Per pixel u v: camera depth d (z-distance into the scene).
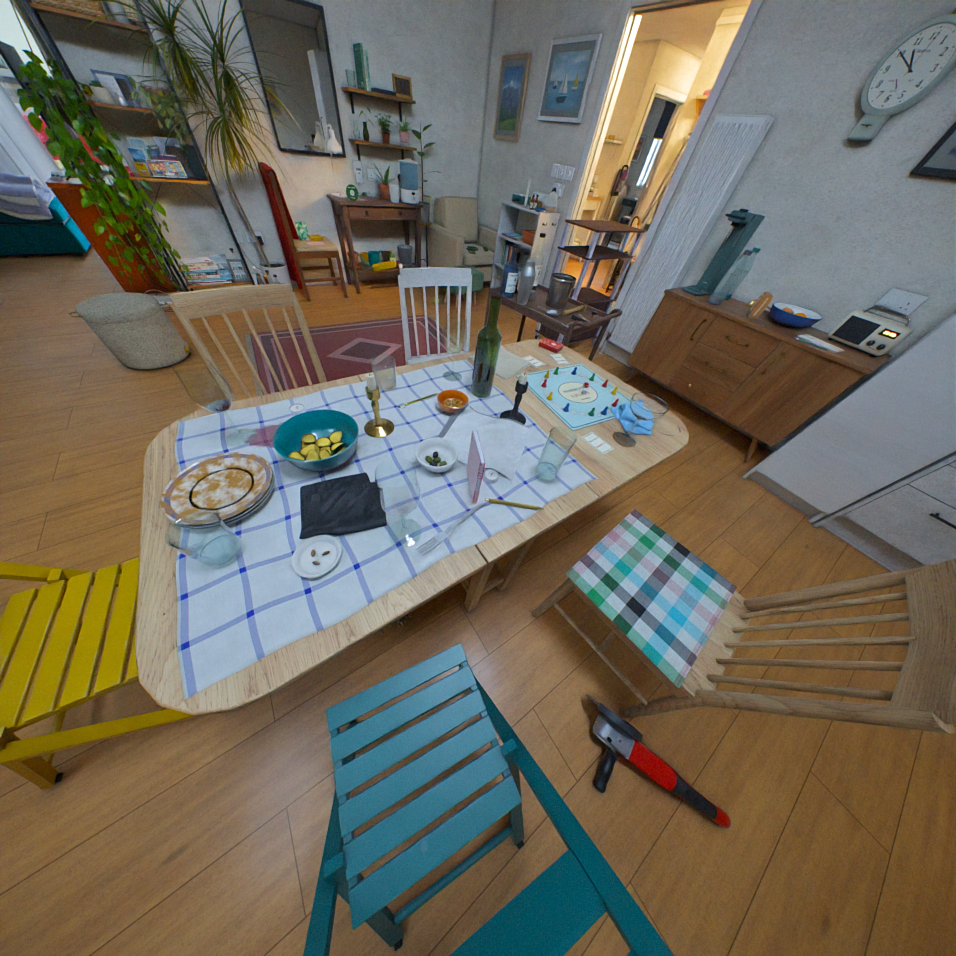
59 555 1.207
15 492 1.367
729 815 0.911
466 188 3.583
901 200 1.448
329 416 0.756
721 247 1.910
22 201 2.831
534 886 0.408
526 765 0.593
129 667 0.652
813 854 0.876
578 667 1.134
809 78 1.534
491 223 3.675
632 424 0.960
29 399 1.764
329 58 2.411
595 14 2.145
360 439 0.794
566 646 1.178
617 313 1.561
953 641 0.466
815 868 0.858
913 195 1.419
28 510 1.318
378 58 2.561
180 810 0.809
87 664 0.649
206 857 0.763
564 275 1.684
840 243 1.636
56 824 0.773
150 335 1.945
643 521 1.064
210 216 2.664
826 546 1.650
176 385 1.988
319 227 3.110
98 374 1.980
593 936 0.745
